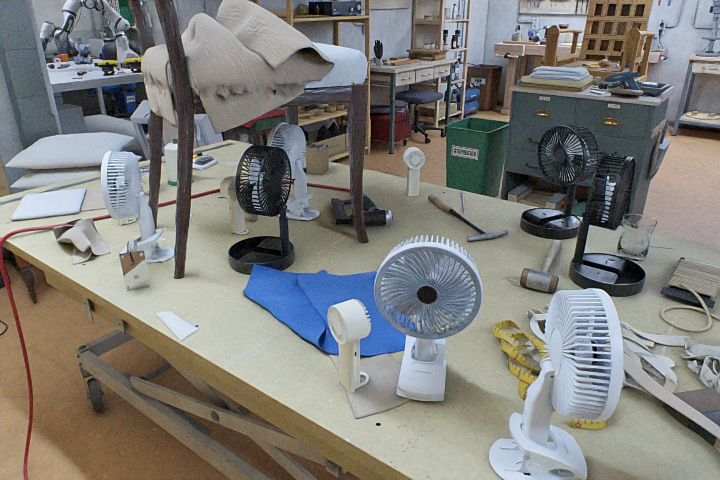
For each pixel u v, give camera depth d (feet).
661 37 20.201
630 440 2.546
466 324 2.596
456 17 20.065
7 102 9.757
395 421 2.670
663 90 10.465
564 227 4.682
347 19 15.836
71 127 16.440
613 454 2.468
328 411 2.735
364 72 4.010
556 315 2.189
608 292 3.771
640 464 2.413
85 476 5.599
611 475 2.359
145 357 7.475
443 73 18.499
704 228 11.625
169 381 7.006
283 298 3.719
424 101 17.892
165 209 5.354
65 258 4.347
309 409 2.749
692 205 12.918
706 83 19.815
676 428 2.615
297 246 4.552
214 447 4.927
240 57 3.618
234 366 3.071
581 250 4.014
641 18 15.518
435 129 19.119
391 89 16.348
